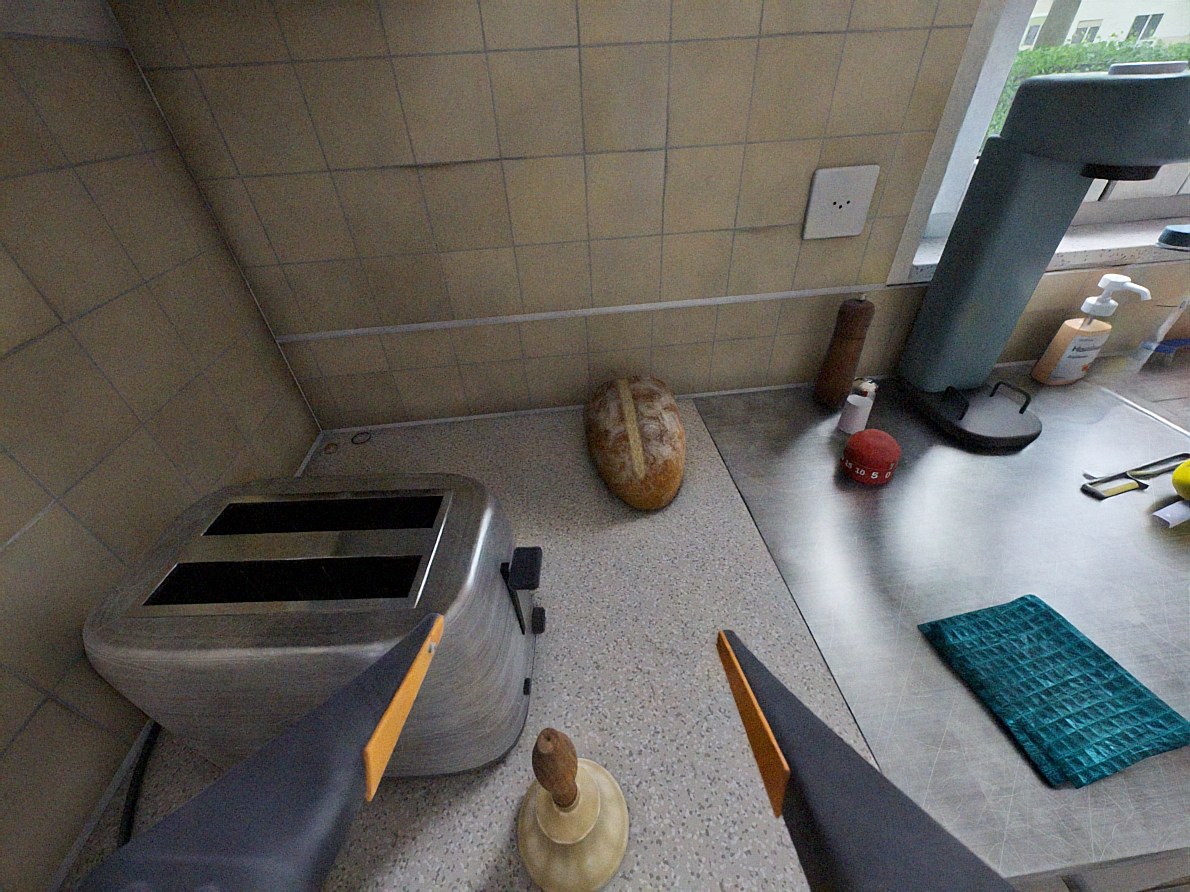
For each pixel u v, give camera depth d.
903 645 0.441
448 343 0.691
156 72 0.480
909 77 0.554
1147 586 0.478
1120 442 0.654
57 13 0.408
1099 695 0.395
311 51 0.483
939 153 0.617
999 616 0.455
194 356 0.509
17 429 0.338
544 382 0.749
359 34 0.479
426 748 0.333
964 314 0.655
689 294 0.686
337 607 0.284
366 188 0.561
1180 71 0.451
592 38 0.501
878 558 0.520
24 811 0.319
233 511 0.365
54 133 0.386
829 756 0.102
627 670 0.435
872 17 0.516
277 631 0.274
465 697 0.307
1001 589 0.483
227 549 0.324
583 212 0.604
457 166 0.558
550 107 0.533
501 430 0.744
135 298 0.445
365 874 0.330
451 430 0.750
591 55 0.509
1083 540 0.527
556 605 0.492
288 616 0.281
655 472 0.569
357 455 0.710
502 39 0.494
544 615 0.440
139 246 0.455
